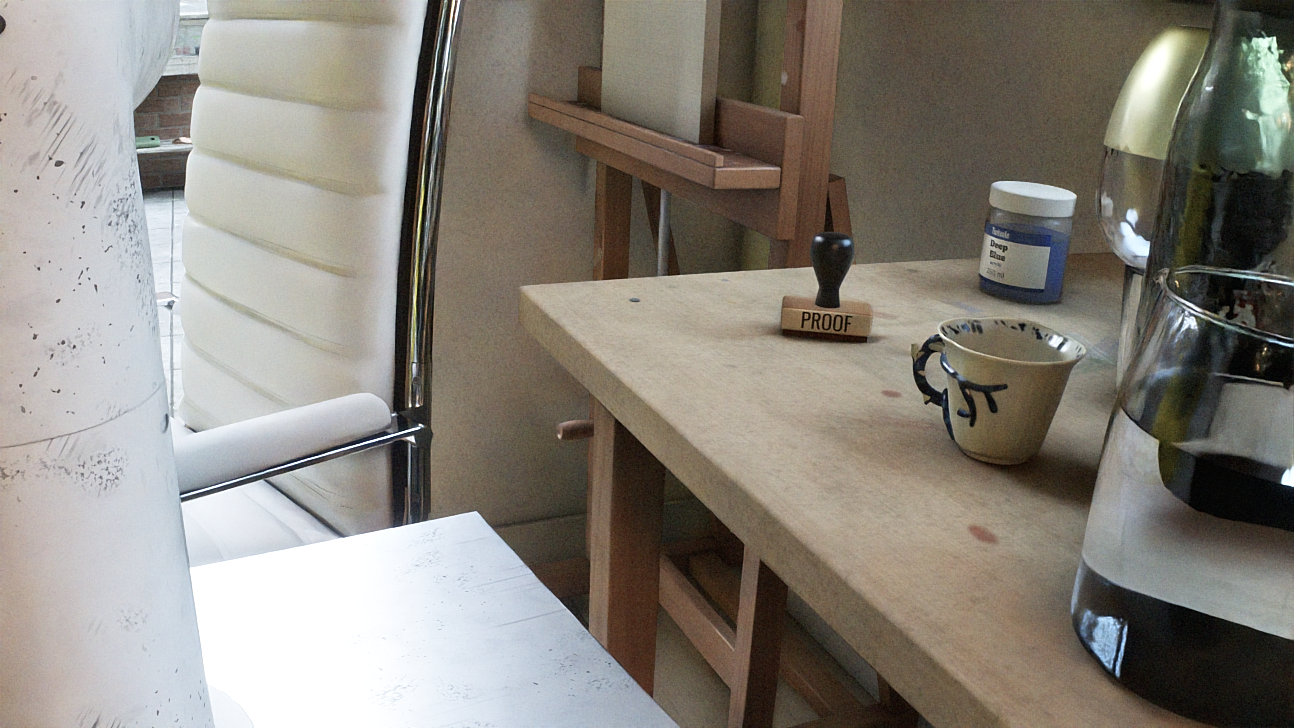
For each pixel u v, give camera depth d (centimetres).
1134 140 58.5
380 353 103.2
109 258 28.6
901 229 147.2
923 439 58.9
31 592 29.1
